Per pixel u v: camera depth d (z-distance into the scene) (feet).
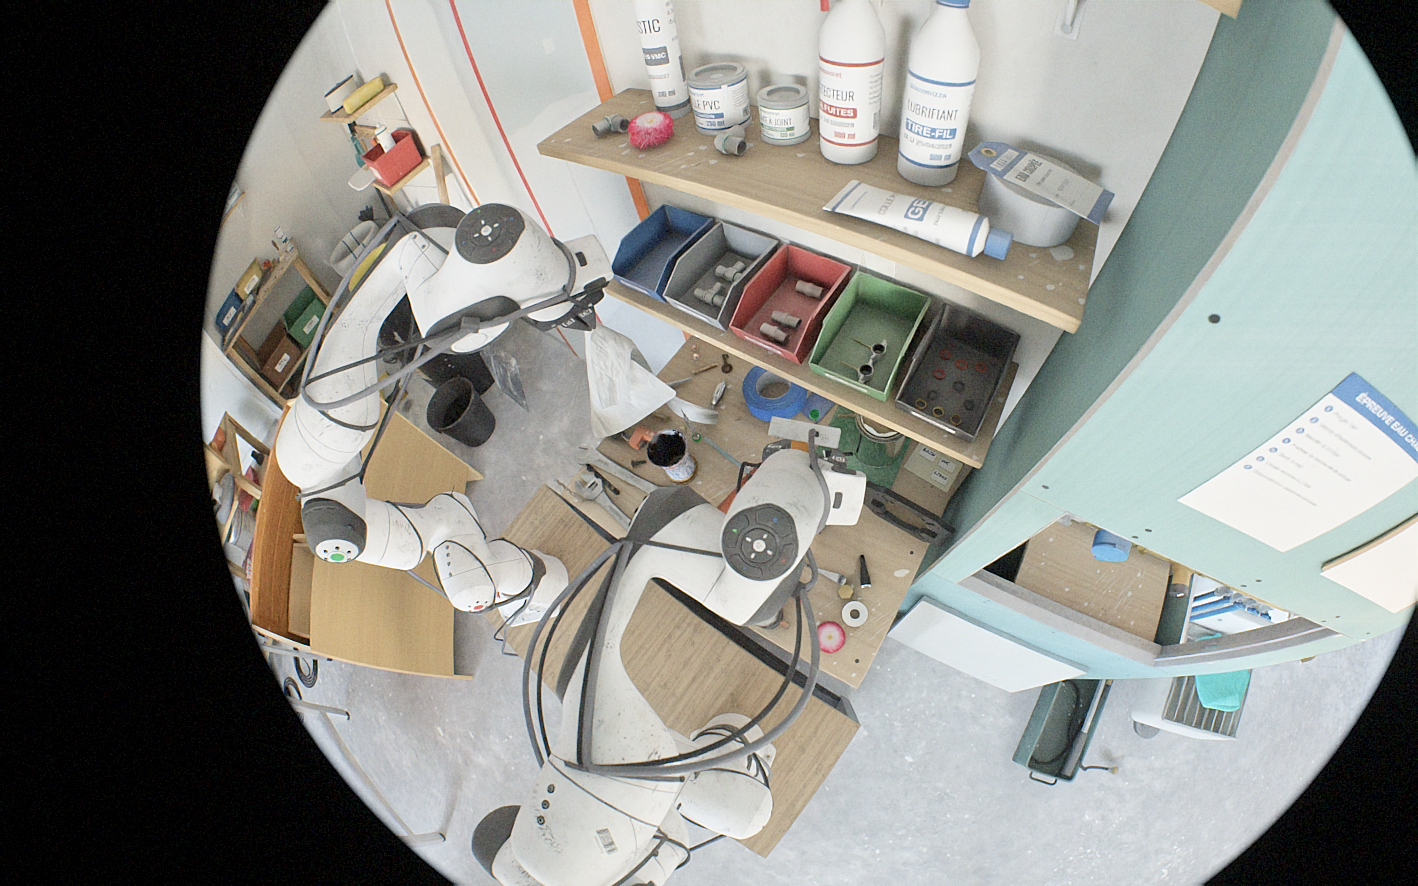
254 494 3.284
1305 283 0.545
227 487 2.526
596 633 1.076
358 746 3.159
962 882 3.142
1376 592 0.796
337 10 2.474
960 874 3.208
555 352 7.036
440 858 2.496
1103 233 1.571
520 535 3.449
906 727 4.247
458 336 1.209
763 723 2.756
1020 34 1.183
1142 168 1.301
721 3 1.543
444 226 1.270
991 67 1.321
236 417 4.919
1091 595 2.936
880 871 3.295
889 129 1.709
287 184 4.976
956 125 1.321
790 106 1.549
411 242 1.201
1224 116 0.723
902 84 1.529
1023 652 3.426
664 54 1.599
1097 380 1.173
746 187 1.519
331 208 6.364
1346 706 3.175
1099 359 1.234
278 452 1.042
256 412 5.544
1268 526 0.985
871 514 3.005
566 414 6.393
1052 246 1.361
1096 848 3.156
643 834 0.797
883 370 2.311
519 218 1.242
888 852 3.431
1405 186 0.298
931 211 1.280
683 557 1.397
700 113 1.674
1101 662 2.895
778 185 1.523
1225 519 1.075
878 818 3.672
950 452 2.103
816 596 2.711
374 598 3.126
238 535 2.976
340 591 2.677
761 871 3.288
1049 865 3.131
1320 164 0.406
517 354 7.024
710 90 1.574
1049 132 1.396
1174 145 1.093
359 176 4.215
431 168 4.409
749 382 3.380
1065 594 2.956
